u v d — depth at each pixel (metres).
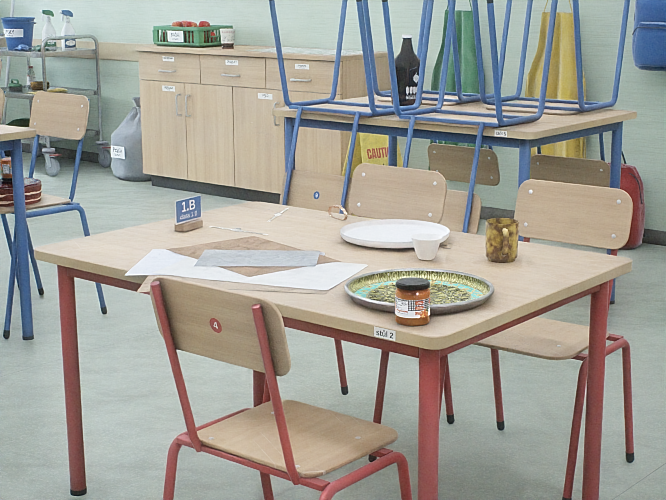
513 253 2.764
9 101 9.081
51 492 3.099
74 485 3.071
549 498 3.044
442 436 3.458
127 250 2.916
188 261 2.785
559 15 5.913
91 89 8.274
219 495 3.076
